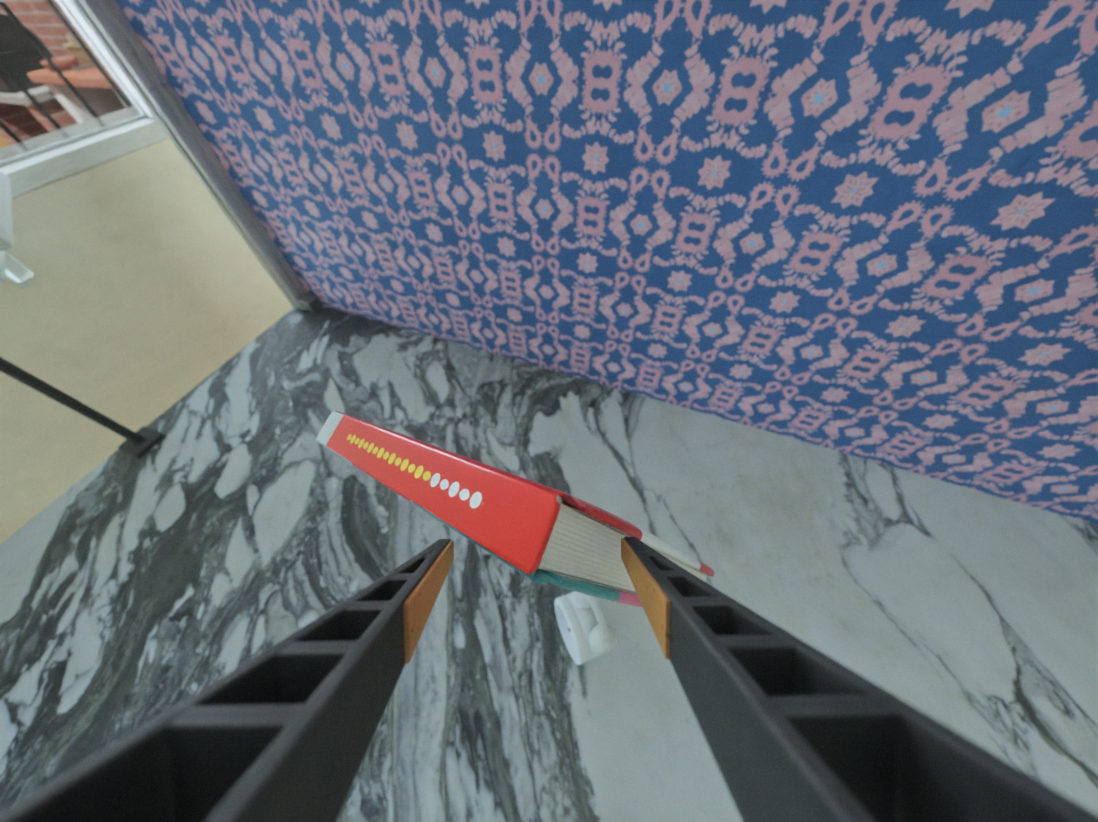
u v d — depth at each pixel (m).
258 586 0.583
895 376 0.537
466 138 0.512
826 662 0.056
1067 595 0.538
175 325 1.294
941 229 0.391
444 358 0.876
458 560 0.597
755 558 0.584
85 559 0.617
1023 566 0.564
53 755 0.467
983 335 0.452
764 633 0.067
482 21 0.406
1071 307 0.398
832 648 0.510
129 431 0.723
